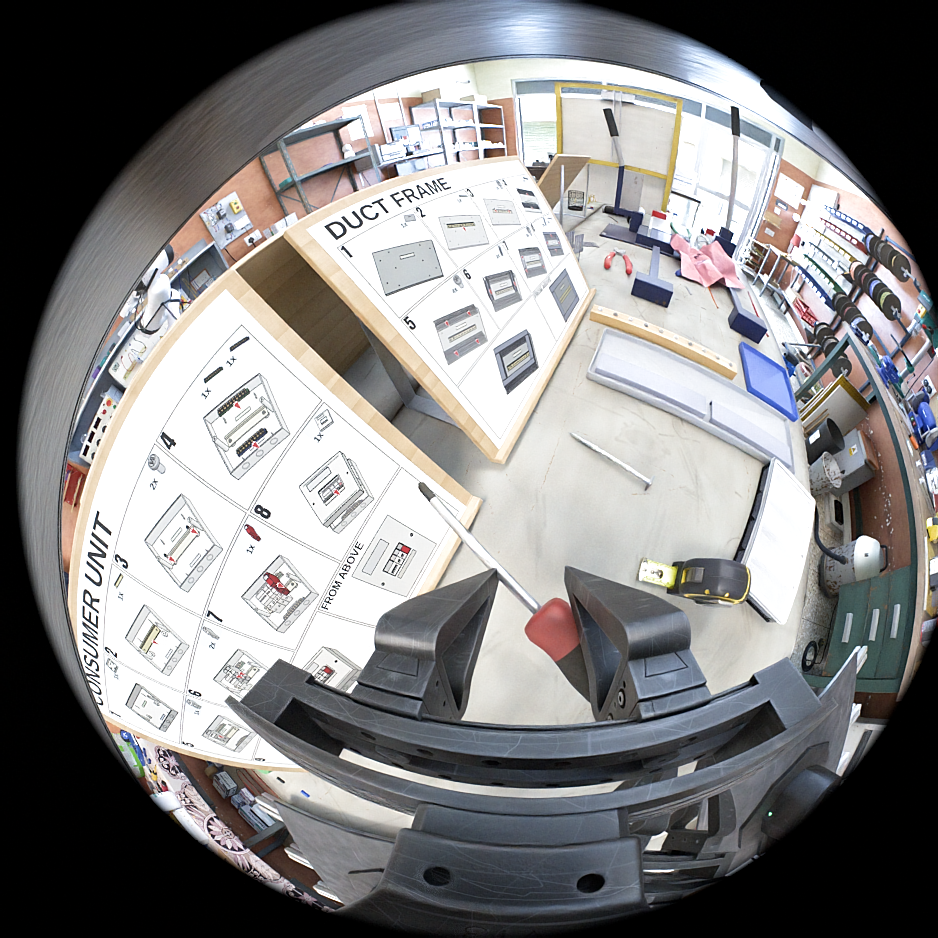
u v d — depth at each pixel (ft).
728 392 1.101
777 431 0.965
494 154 7.930
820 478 2.660
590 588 0.294
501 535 0.949
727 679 0.571
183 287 2.628
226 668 0.368
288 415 0.511
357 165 4.321
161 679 0.194
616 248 1.926
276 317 0.441
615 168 2.658
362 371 1.418
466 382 0.886
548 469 1.040
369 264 0.569
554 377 1.240
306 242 0.431
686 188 4.108
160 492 0.291
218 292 0.318
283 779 0.450
